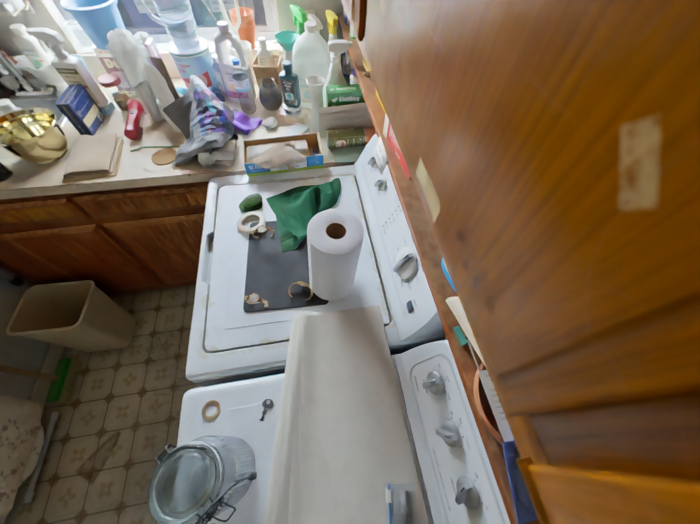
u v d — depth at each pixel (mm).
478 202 178
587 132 105
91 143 1064
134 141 1119
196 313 767
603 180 101
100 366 1537
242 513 559
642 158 89
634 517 111
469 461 520
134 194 1082
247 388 676
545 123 122
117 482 1288
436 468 581
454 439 535
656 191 86
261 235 901
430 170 240
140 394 1475
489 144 160
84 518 1221
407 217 682
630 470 125
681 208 81
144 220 1202
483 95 160
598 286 108
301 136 1093
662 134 83
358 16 445
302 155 1051
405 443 619
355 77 1212
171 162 1063
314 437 617
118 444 1361
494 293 173
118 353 1575
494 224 165
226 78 1198
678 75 78
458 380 562
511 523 406
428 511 572
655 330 94
